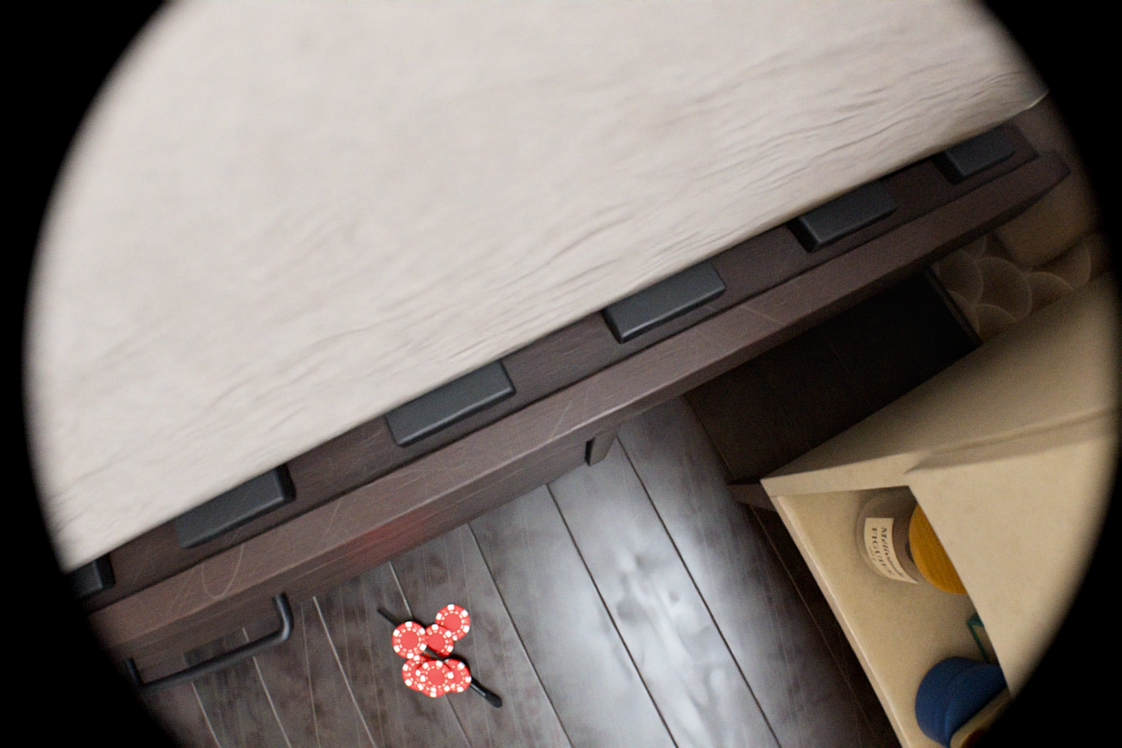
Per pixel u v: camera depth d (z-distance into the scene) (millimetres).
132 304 89
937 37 140
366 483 255
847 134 178
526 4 77
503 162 108
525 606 544
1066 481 127
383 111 82
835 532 404
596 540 564
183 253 86
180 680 338
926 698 345
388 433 280
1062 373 186
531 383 287
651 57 99
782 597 542
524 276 159
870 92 157
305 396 162
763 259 309
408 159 94
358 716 509
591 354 292
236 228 88
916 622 379
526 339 223
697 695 513
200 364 119
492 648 531
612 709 510
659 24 92
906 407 369
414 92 82
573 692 516
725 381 617
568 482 584
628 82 103
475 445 259
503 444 259
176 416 133
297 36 65
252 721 503
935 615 380
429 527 403
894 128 194
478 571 556
